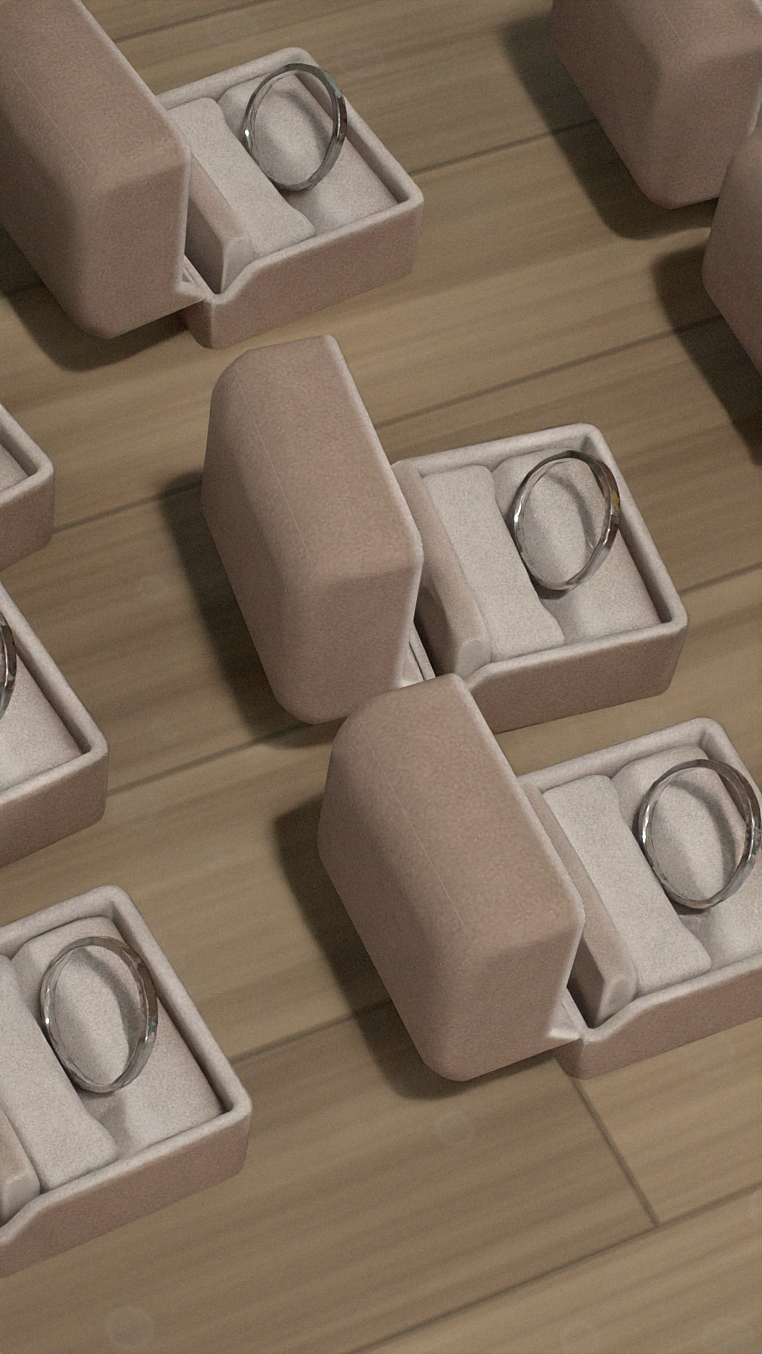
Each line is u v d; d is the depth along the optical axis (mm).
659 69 453
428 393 467
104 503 451
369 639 407
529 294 479
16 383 461
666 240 487
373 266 472
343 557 394
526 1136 404
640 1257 396
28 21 438
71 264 439
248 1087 404
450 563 426
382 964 393
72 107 431
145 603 442
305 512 398
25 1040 389
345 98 477
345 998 412
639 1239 397
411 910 376
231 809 426
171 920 416
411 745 380
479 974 371
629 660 431
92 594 442
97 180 426
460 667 426
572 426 447
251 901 419
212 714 434
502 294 478
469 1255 394
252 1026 409
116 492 452
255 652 440
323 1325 387
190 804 426
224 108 477
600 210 489
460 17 509
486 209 487
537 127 497
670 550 455
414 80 500
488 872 371
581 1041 401
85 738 413
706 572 454
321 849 402
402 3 509
